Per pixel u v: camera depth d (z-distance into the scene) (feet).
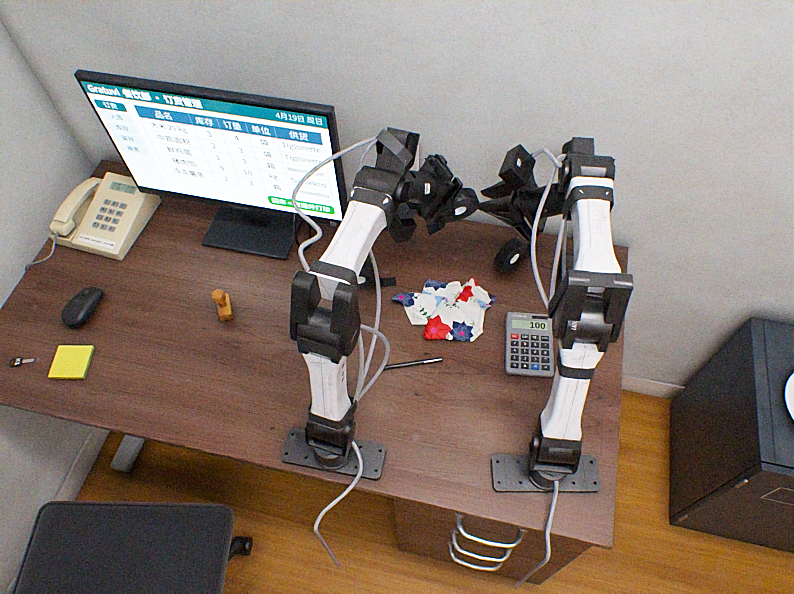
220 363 4.261
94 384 4.201
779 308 4.945
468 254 4.700
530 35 3.455
